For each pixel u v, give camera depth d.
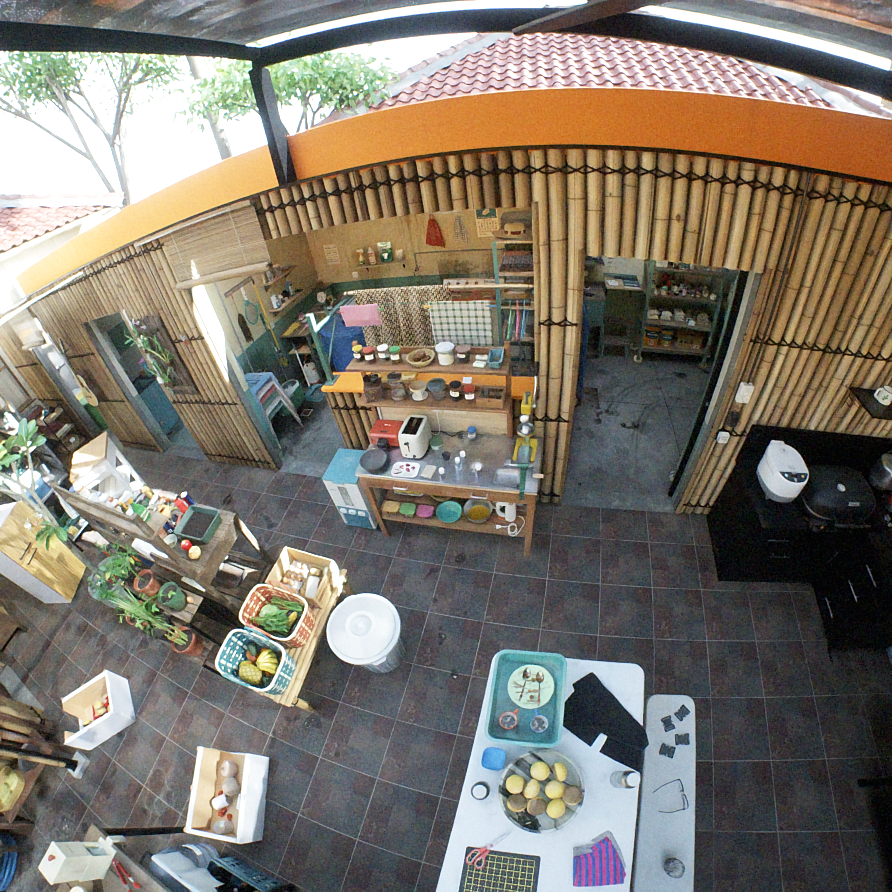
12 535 2.389
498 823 1.116
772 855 1.066
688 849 1.020
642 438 3.546
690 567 2.494
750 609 2.129
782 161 1.130
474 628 2.497
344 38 1.196
